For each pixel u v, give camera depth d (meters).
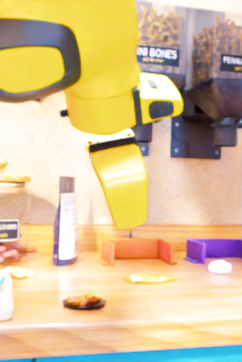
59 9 0.423
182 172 1.193
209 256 1.073
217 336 0.588
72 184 0.997
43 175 1.105
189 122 1.183
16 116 1.087
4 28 0.416
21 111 1.090
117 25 0.440
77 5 0.422
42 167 1.104
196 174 1.203
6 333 0.523
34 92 0.449
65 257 0.913
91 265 0.931
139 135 0.961
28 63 0.431
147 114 0.518
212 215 1.215
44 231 1.091
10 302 0.575
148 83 0.534
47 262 0.952
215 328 0.587
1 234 0.873
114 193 0.502
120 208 0.513
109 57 0.455
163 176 1.180
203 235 1.192
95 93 0.480
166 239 1.167
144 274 0.810
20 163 1.091
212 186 1.214
